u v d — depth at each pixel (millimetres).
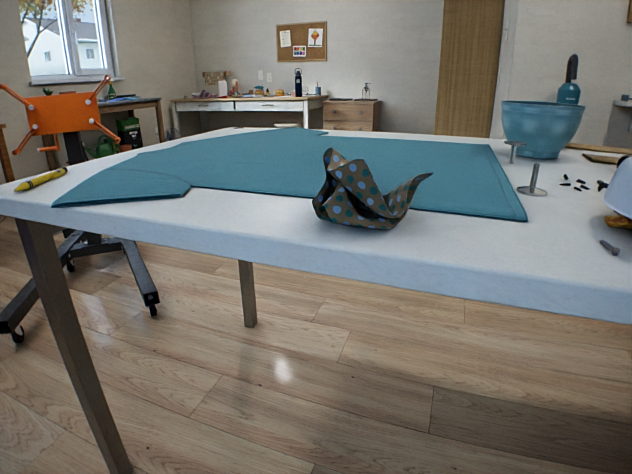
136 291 1690
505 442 925
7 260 2000
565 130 642
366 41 3932
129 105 3332
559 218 386
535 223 373
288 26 4163
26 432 956
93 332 1400
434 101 3905
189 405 1077
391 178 532
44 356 1261
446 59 2455
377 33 3860
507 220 382
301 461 906
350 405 1074
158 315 1512
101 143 3357
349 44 4009
